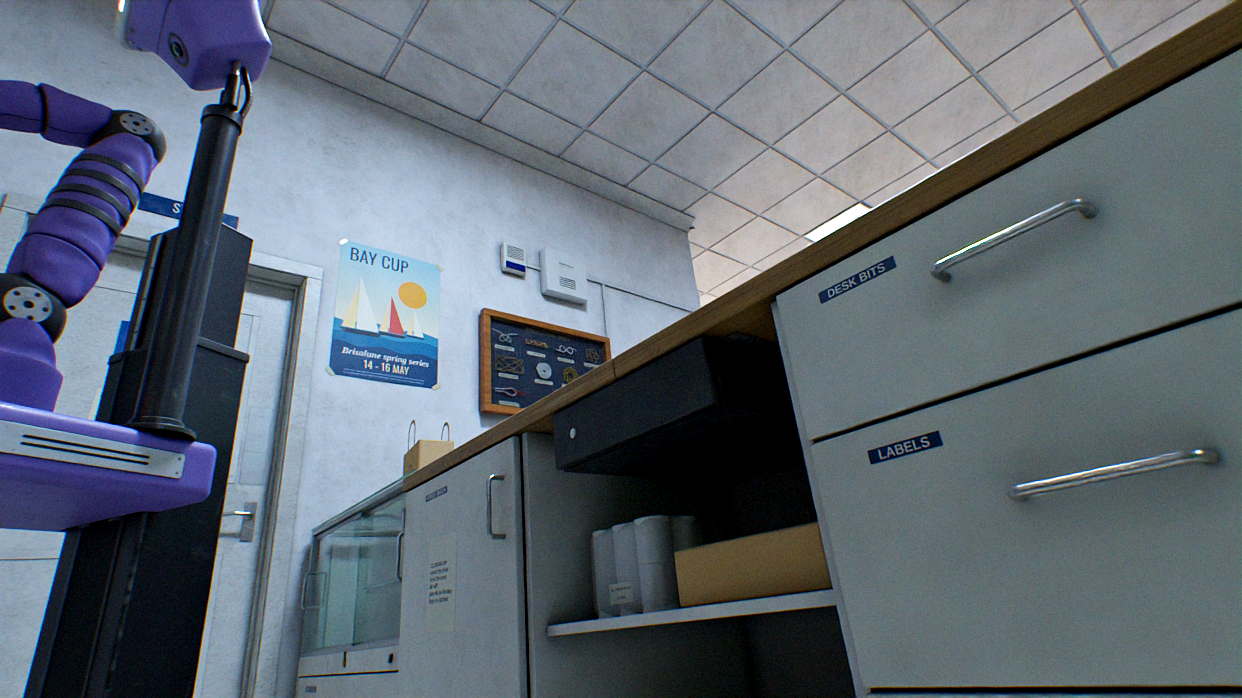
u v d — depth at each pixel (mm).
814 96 3934
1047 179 625
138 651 805
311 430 2618
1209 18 548
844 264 786
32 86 947
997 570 591
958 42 3664
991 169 667
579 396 1170
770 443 1176
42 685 805
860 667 672
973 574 606
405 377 2977
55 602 854
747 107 3957
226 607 2298
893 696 641
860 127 4240
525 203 3955
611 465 1199
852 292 769
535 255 3839
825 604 768
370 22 3149
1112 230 574
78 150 2453
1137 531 519
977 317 650
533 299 3693
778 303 854
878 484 696
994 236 615
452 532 1455
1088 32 3700
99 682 773
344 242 3039
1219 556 479
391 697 1619
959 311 665
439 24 3192
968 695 590
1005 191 653
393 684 1625
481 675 1241
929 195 715
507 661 1182
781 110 4014
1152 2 3554
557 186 4215
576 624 1123
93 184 936
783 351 856
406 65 3396
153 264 1060
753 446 1184
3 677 1888
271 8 3024
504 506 1300
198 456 838
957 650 604
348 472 2650
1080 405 567
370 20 3139
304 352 2707
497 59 3423
